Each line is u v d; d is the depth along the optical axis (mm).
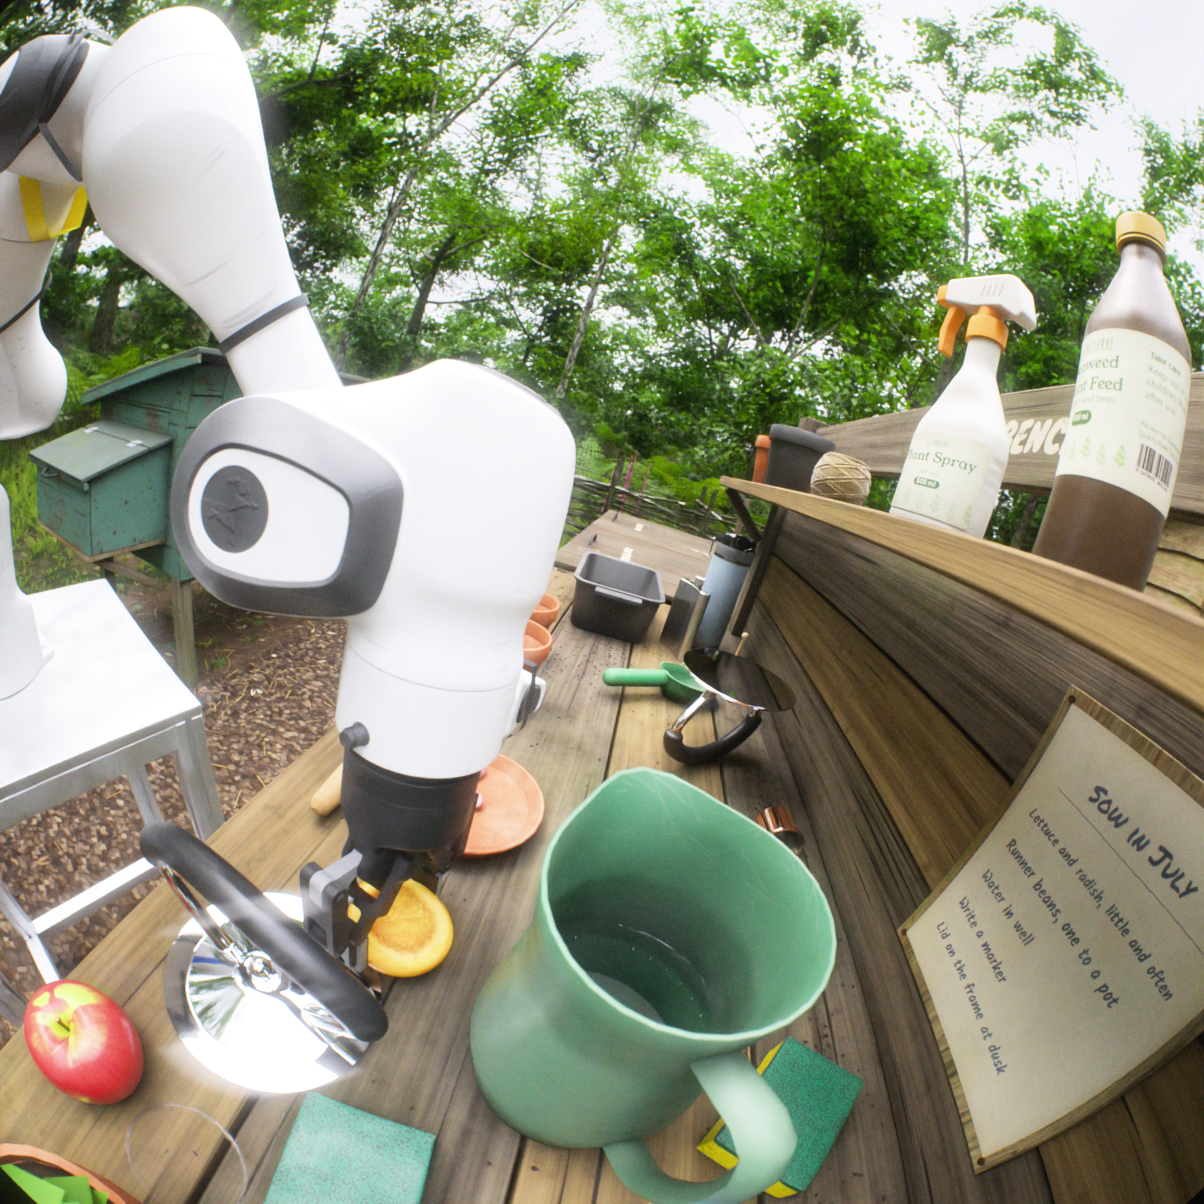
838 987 290
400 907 254
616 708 668
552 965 120
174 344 5078
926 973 228
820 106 4559
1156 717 144
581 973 107
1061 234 5127
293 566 146
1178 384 97
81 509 848
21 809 190
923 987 222
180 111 82
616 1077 113
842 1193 111
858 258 7497
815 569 776
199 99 86
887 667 467
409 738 183
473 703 193
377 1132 114
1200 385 125
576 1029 114
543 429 179
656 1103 117
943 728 342
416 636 179
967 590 363
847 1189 114
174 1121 68
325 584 151
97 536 908
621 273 21105
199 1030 128
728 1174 68
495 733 213
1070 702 211
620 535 2257
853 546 646
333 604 159
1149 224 87
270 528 141
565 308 18942
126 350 3952
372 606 170
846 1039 238
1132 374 111
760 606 1051
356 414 159
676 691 718
